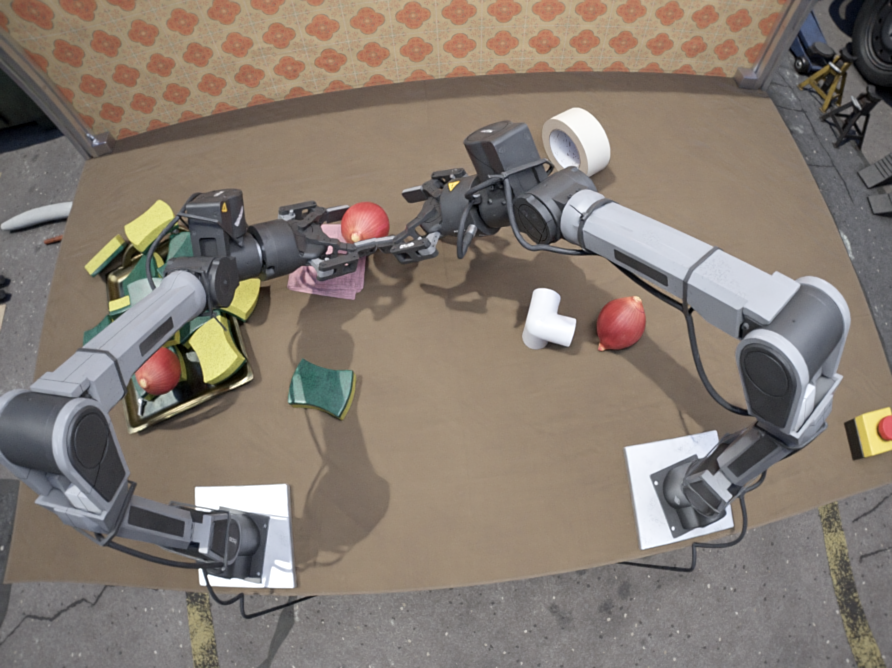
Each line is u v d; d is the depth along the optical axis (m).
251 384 0.759
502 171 0.530
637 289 0.808
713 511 0.526
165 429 0.732
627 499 0.687
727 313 0.361
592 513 0.681
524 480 0.702
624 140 0.927
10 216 1.963
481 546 0.669
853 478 0.675
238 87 0.931
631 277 0.470
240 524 0.606
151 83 0.863
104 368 0.354
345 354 0.775
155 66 0.828
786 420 0.337
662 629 1.319
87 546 0.655
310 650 1.317
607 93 0.977
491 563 0.659
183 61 0.836
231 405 0.747
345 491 0.699
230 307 0.758
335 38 0.866
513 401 0.744
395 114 0.958
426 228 0.641
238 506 0.675
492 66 0.978
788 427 0.340
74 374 0.332
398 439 0.726
